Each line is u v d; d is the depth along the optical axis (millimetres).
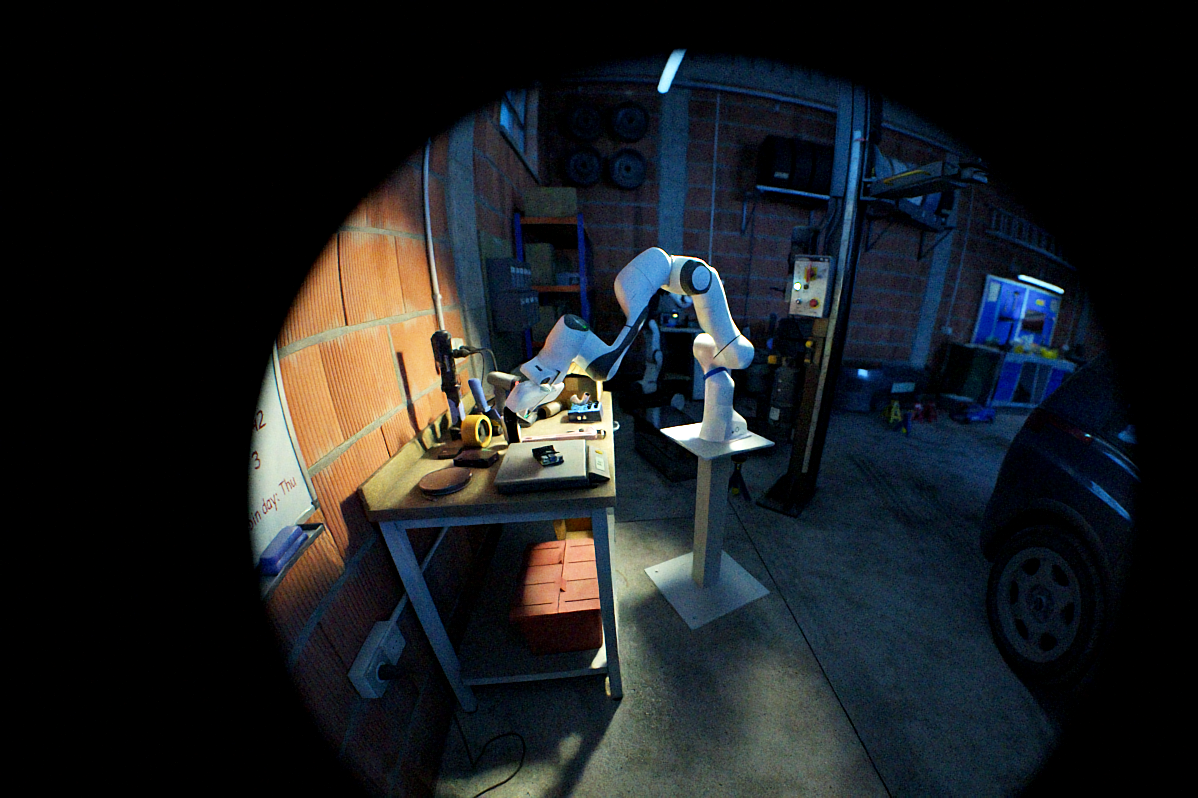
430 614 1035
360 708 765
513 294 1902
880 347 5681
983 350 5161
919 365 4946
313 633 652
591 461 1042
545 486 943
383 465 918
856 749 1230
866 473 3232
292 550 548
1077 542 1231
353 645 781
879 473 3245
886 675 1498
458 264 1476
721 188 4299
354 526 837
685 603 1805
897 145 4305
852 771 1164
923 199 4170
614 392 5213
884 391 4839
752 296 4992
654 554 2140
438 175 1209
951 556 2229
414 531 1130
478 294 1714
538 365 979
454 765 1105
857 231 1954
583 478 952
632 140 3842
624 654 1553
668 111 3767
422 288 1191
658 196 4224
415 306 1148
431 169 1142
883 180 1579
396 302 1028
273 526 555
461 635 1415
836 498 2814
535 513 954
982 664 1533
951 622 1756
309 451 685
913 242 4990
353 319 823
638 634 1648
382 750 811
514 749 1180
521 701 1337
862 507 2713
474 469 1051
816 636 1676
